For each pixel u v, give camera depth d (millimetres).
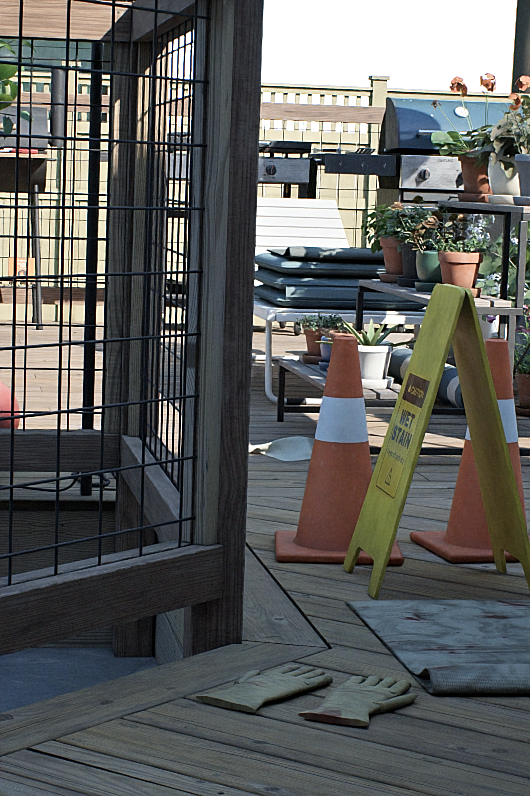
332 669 3064
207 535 3154
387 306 6467
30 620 2793
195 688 2918
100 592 2919
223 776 2496
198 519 3158
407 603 3512
